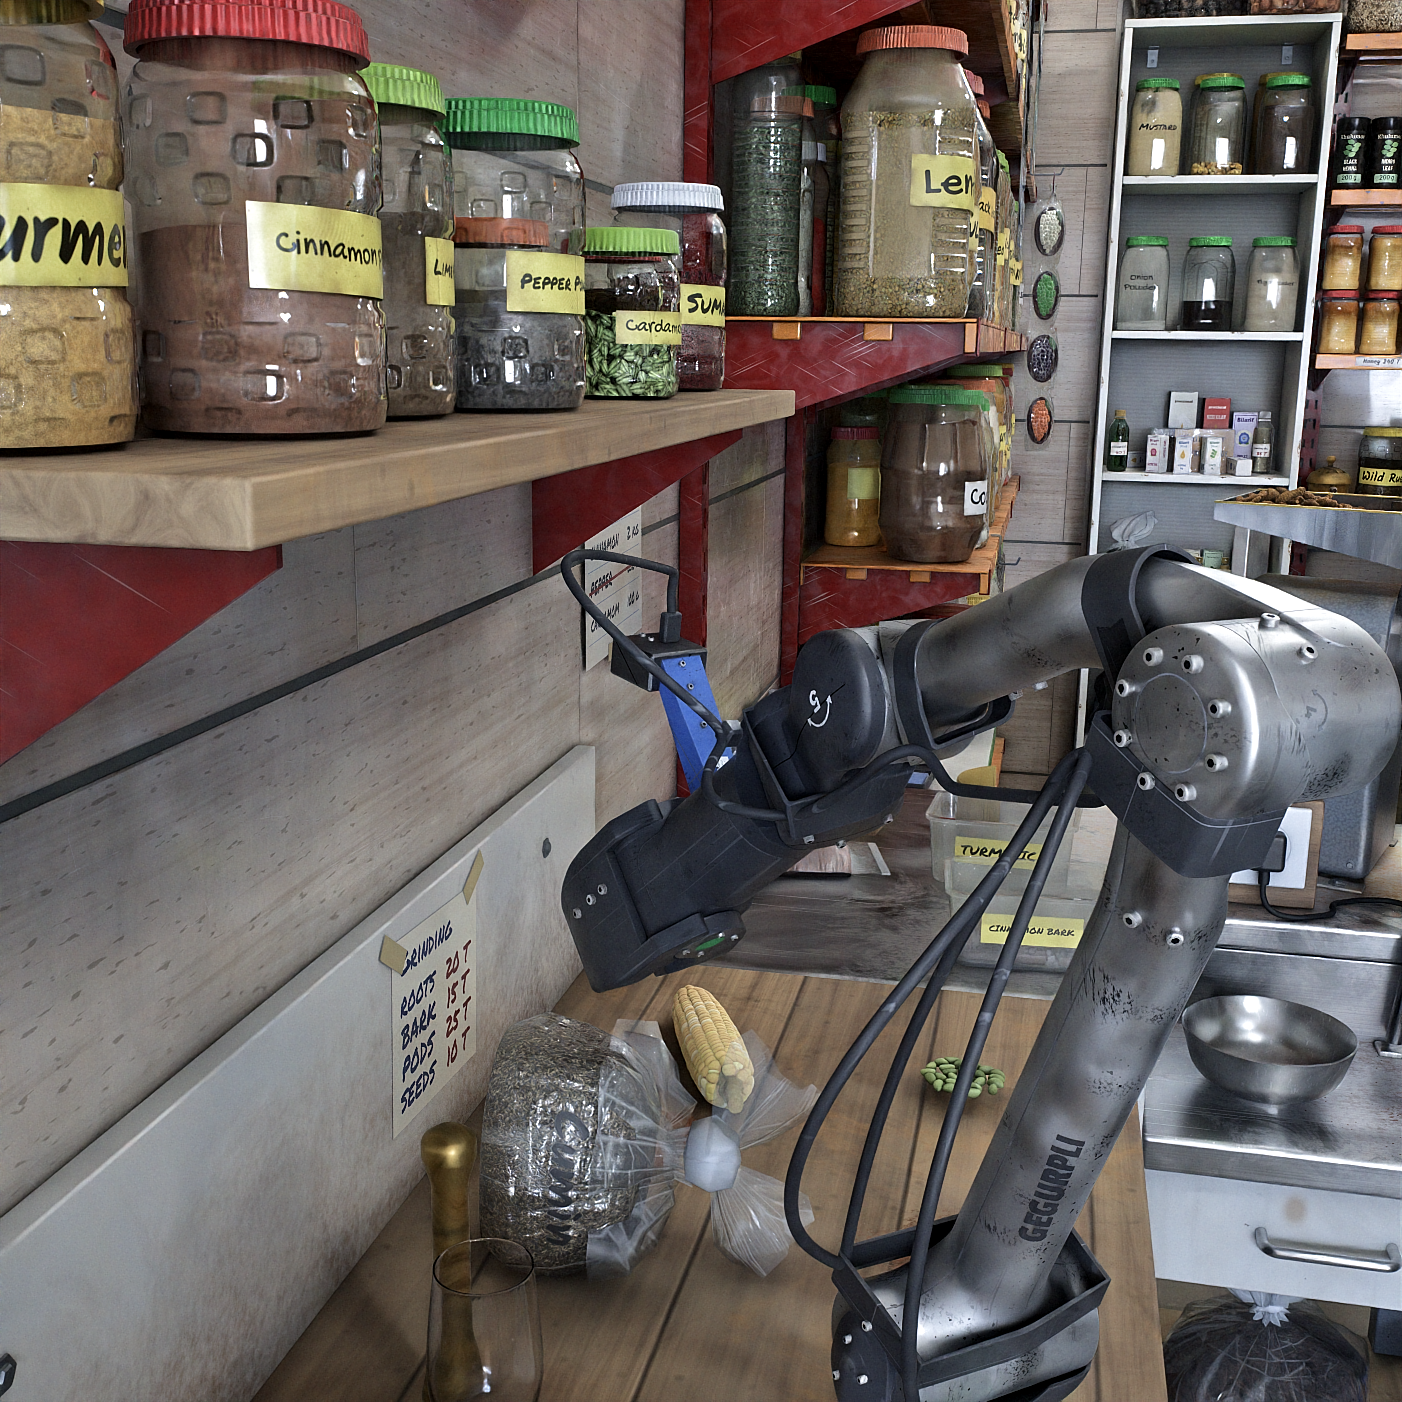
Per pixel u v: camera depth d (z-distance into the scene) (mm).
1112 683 596
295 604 883
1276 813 526
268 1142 846
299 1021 874
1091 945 594
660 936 872
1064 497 4252
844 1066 554
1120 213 4119
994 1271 677
